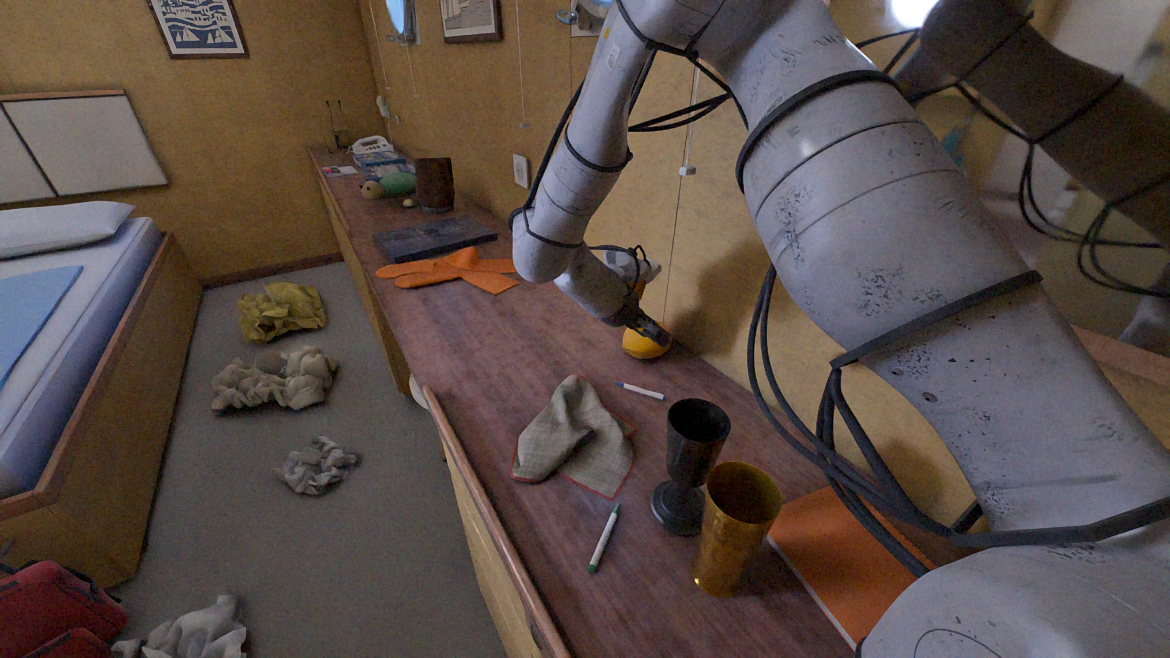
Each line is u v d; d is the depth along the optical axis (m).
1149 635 0.120
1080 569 0.141
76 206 1.925
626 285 0.656
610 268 0.638
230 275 2.642
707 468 0.455
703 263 0.741
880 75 0.209
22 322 1.303
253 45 2.234
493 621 1.006
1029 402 0.169
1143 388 0.351
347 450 1.558
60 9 1.837
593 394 0.703
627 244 0.911
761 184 0.228
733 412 0.687
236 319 2.315
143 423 1.435
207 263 2.555
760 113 0.255
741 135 0.607
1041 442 0.169
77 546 1.026
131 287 1.774
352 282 2.697
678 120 0.695
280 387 1.726
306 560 1.216
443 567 1.205
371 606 1.116
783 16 0.280
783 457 0.610
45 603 0.896
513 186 1.320
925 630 0.159
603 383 0.745
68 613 0.934
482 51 1.232
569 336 0.868
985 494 0.198
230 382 1.715
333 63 2.451
